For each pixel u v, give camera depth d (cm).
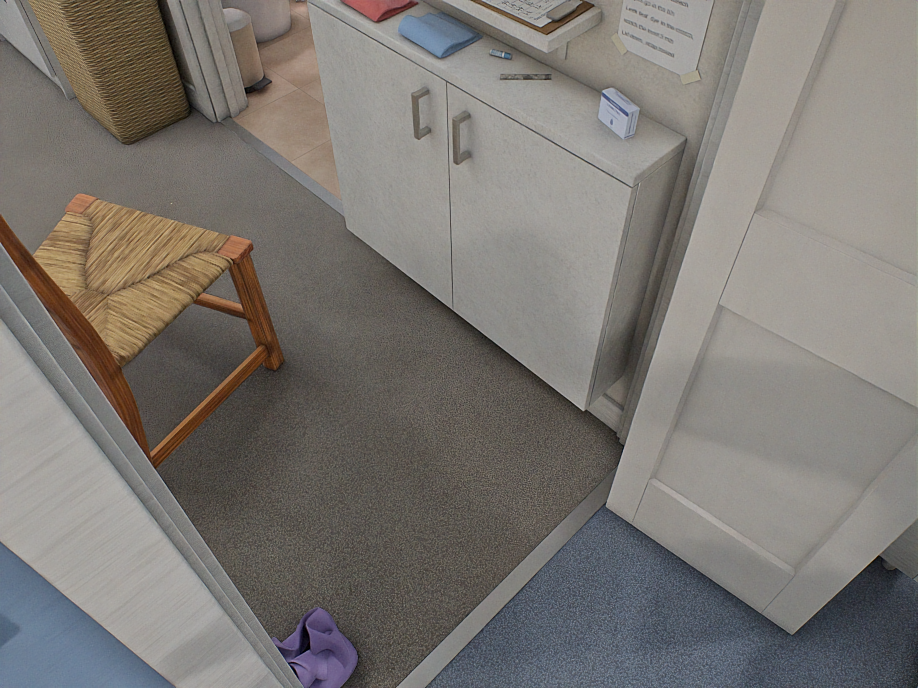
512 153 132.8
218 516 172.8
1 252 35.9
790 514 131.1
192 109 273.5
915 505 109.1
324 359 200.9
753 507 136.9
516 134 129.1
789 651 152.6
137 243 165.3
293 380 196.7
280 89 280.9
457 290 177.1
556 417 188.5
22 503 37.8
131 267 160.9
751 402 119.9
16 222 236.4
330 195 242.2
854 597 159.3
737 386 119.7
